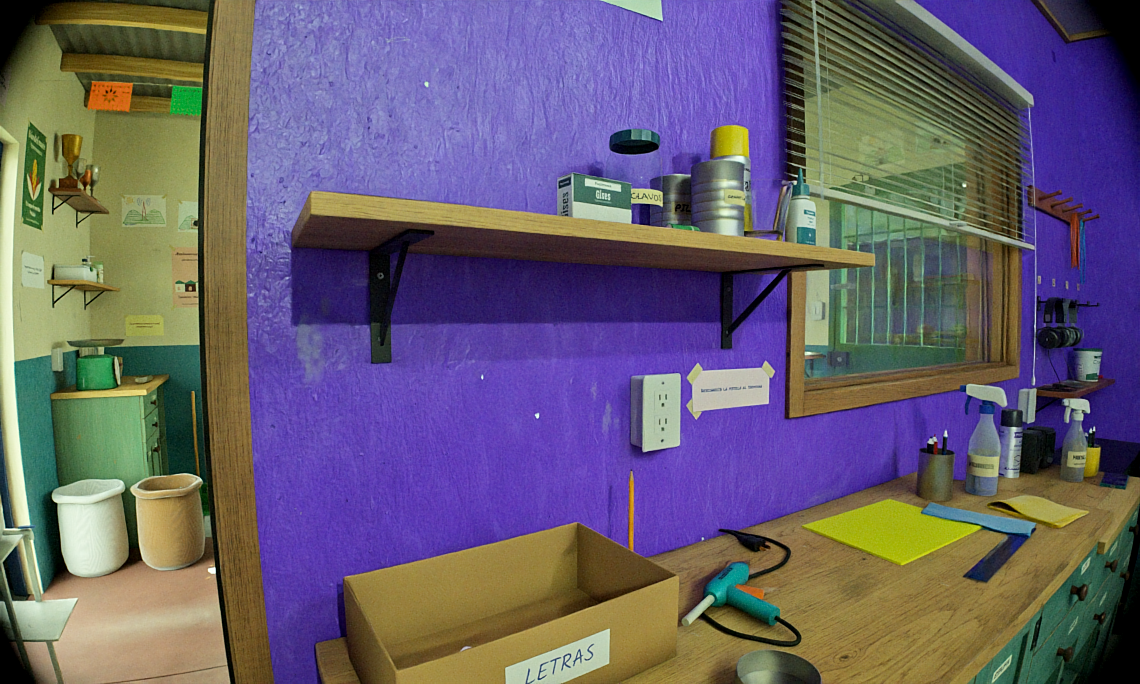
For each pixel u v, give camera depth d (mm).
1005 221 1697
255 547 600
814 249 747
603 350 839
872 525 972
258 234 592
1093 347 2173
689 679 562
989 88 1570
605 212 635
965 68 1419
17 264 2086
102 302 3316
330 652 601
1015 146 1660
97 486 2562
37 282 2343
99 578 2338
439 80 689
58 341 2656
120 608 2098
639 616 569
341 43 624
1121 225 2039
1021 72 1743
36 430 2273
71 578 2294
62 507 2280
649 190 719
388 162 662
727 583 721
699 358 944
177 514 2503
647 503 898
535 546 726
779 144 1030
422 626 641
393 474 683
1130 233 2007
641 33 851
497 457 755
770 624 652
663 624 590
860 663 571
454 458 723
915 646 593
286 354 614
